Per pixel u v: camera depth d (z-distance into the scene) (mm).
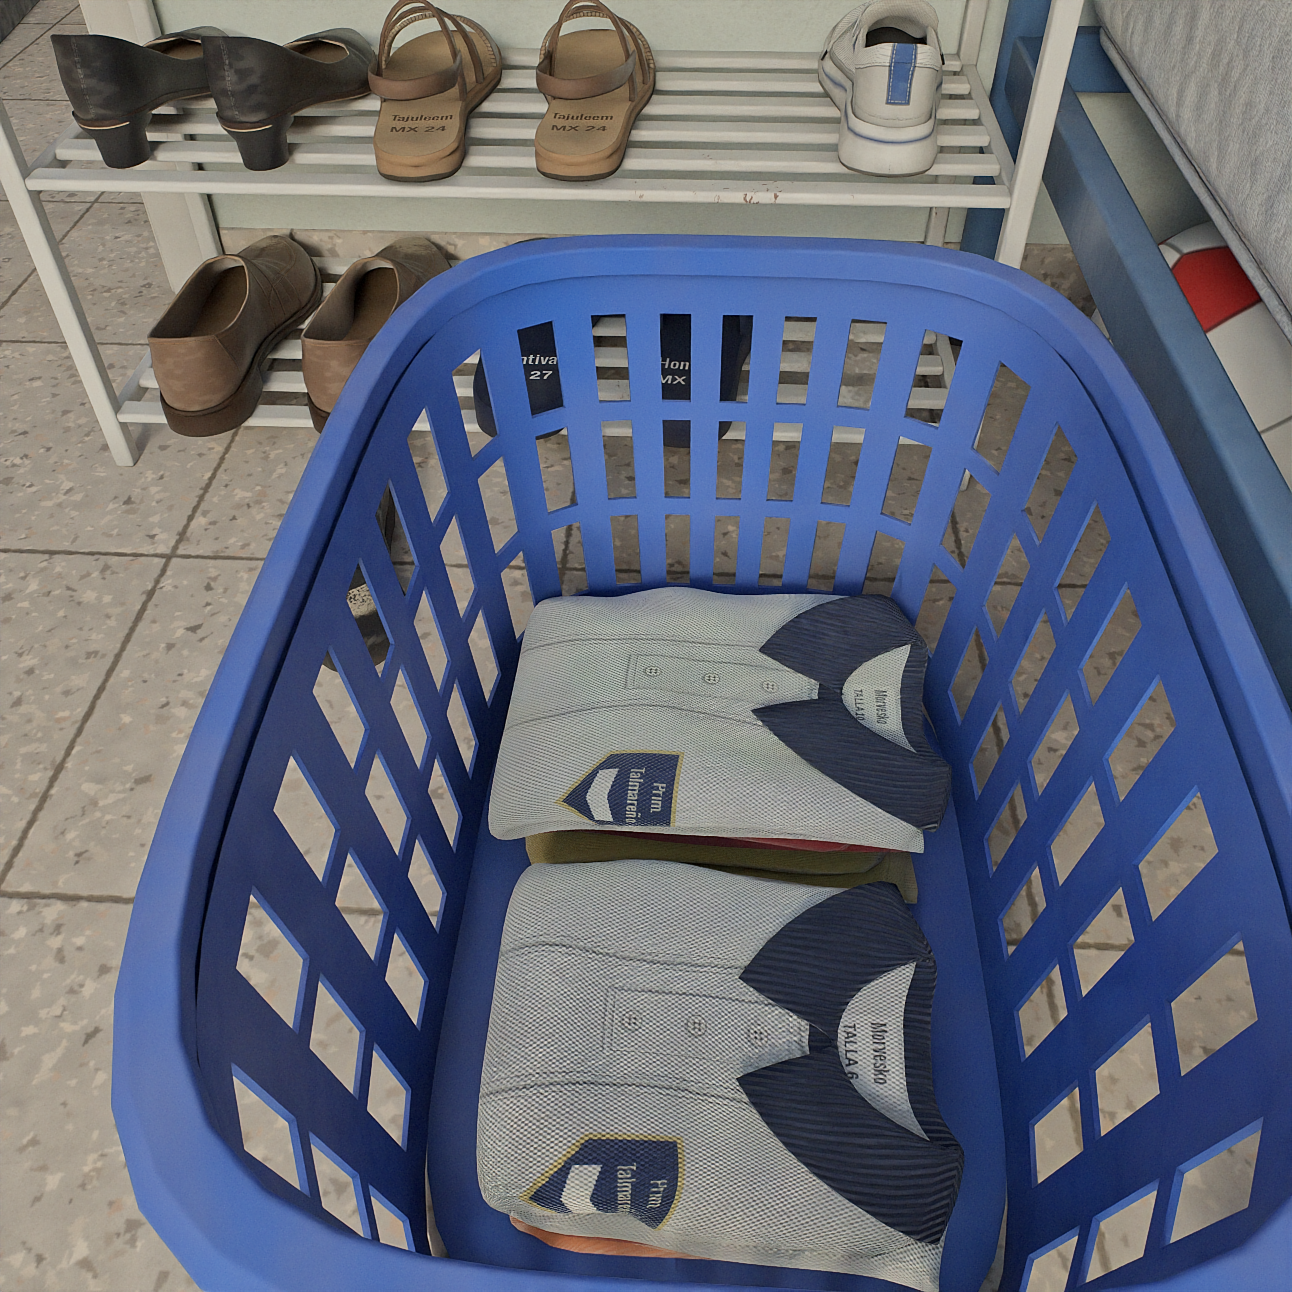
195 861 367
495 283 644
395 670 569
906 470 951
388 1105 583
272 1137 572
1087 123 774
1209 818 423
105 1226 544
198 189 789
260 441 986
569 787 615
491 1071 526
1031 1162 527
